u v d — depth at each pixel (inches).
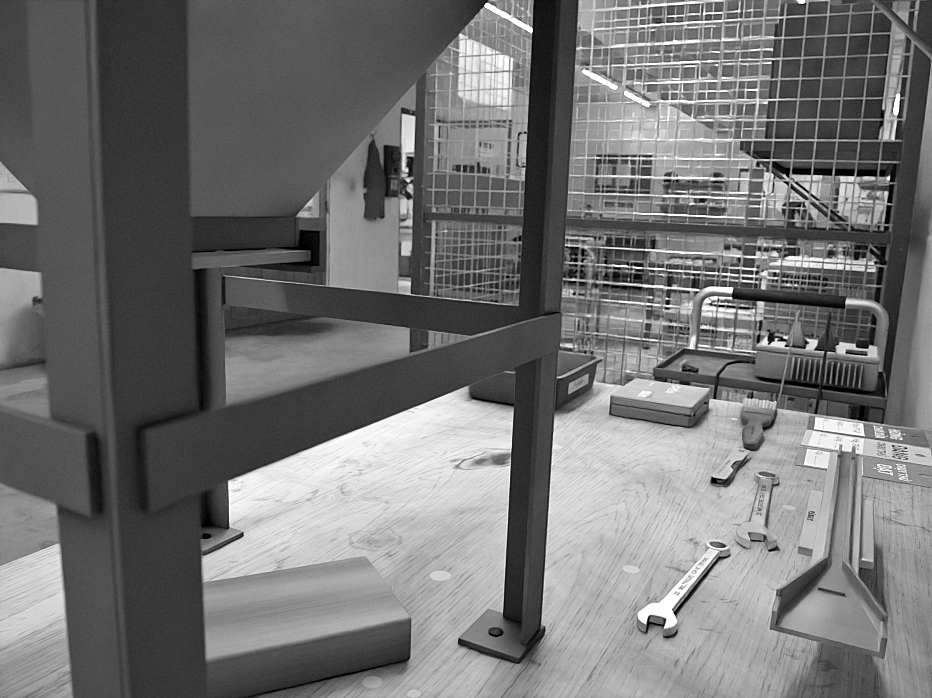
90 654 7.14
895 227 69.54
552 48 14.94
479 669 15.66
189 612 7.48
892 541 22.66
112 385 6.39
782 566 20.81
